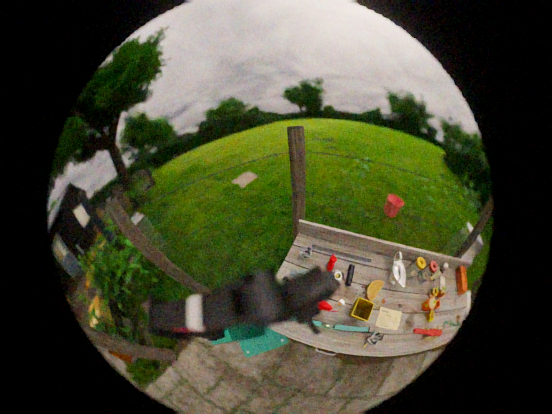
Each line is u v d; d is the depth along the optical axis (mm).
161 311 129
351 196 2244
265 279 147
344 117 26150
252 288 136
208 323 114
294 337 378
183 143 11617
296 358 650
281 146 5734
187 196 3305
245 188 3024
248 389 375
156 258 660
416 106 11052
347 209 1994
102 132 1292
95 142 1171
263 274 152
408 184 2251
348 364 457
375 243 563
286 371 547
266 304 120
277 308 118
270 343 801
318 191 2509
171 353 526
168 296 1179
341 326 343
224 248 1771
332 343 318
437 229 1097
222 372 522
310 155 4274
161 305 138
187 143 11892
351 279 509
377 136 7664
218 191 3157
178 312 128
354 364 432
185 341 748
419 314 213
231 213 2358
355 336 309
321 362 564
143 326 722
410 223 1457
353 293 474
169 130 24147
